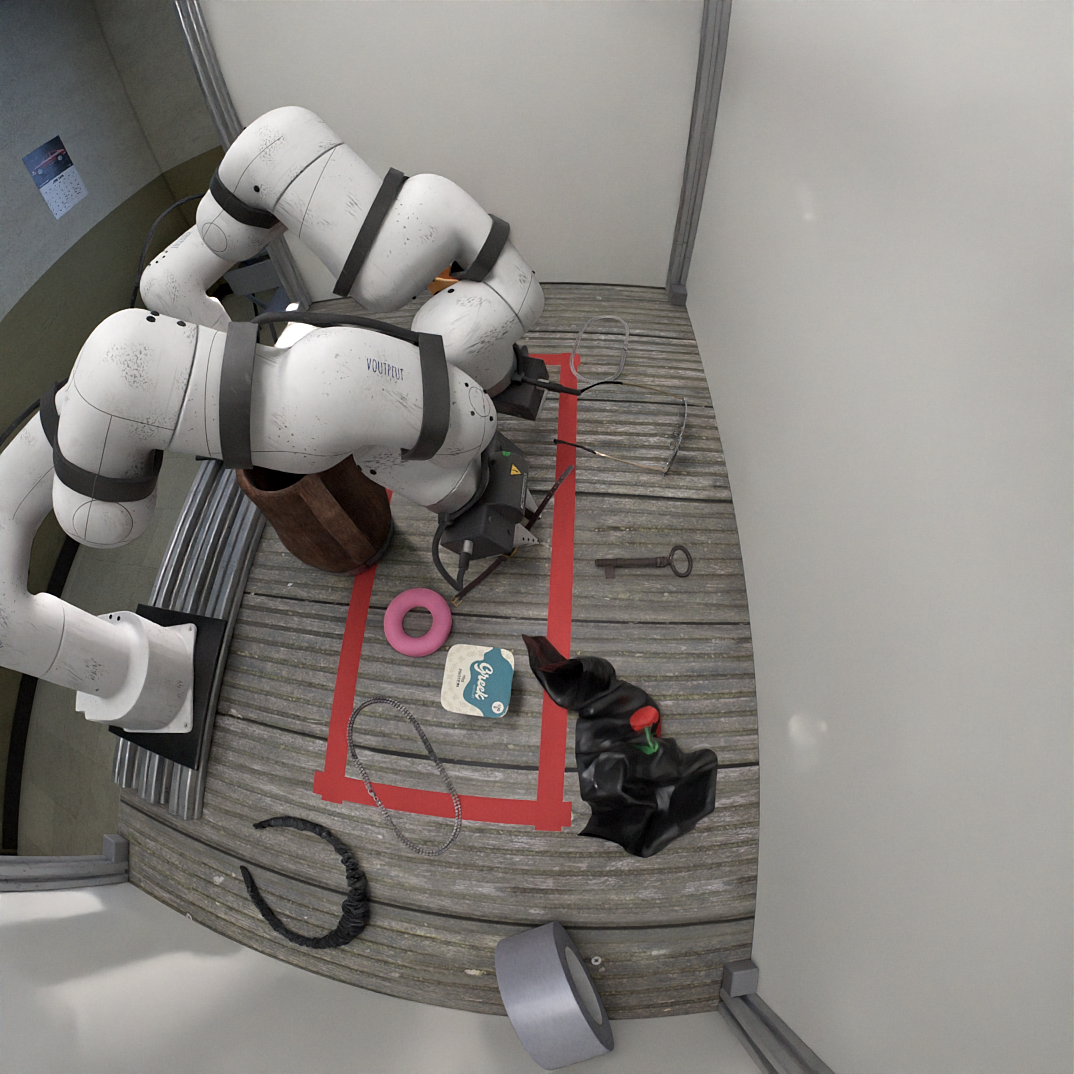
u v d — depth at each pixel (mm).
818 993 169
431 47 372
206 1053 110
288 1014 197
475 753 398
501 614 465
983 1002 55
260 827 348
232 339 202
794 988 197
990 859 98
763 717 385
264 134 192
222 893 312
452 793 378
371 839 356
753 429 450
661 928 306
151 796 333
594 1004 242
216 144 1566
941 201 135
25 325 1073
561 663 372
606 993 275
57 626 238
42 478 232
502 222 307
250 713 415
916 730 178
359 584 486
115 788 1069
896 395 212
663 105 440
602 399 600
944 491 175
